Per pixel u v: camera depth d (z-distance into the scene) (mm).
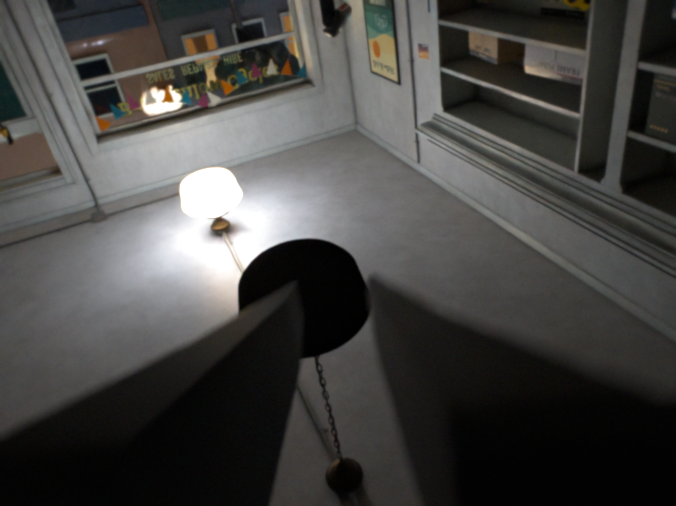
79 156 4455
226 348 91
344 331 1492
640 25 1800
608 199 2159
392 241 3493
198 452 77
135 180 4707
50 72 4118
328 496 2078
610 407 56
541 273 2994
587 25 2325
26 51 4004
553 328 2633
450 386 64
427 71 3710
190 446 75
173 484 70
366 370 2587
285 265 1521
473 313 2807
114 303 3387
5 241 4345
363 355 2674
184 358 89
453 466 54
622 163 2056
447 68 2958
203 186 3608
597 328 2590
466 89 3195
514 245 3252
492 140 2768
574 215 2257
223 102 4859
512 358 70
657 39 1875
